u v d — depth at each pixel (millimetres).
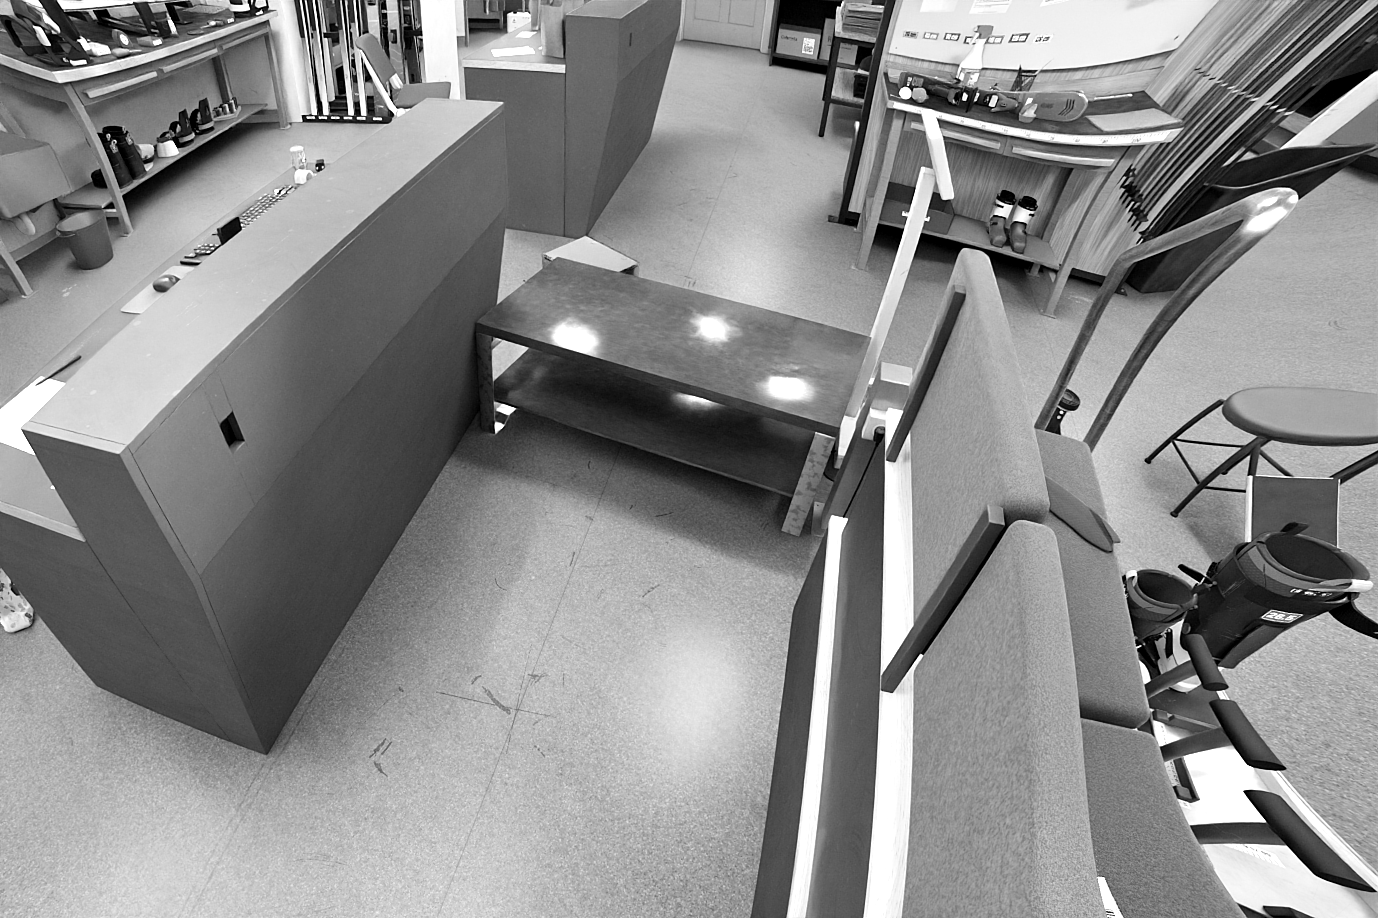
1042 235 3540
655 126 4950
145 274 3586
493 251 2277
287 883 1647
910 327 3256
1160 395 3009
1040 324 3350
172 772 1819
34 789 1750
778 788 1706
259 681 1661
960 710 810
